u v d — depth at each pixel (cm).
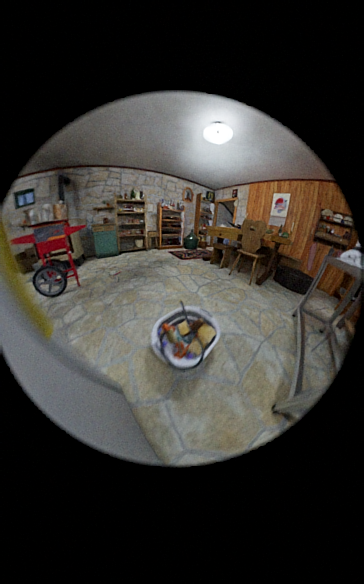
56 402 5.6
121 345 57.6
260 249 218.0
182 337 61.3
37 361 6.8
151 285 125.9
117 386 31.9
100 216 210.6
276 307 91.9
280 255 179.1
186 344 60.6
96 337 59.1
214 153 130.2
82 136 63.4
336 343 29.5
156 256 240.6
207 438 18.9
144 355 53.9
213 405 31.1
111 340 59.4
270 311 87.2
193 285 130.5
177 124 74.0
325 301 93.0
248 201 233.4
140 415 26.8
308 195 108.6
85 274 143.7
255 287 131.1
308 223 128.4
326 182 67.5
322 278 123.3
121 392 33.1
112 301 94.9
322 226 105.4
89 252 232.6
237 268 197.4
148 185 228.8
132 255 243.9
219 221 371.1
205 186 298.9
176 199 282.3
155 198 254.4
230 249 179.3
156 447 16.1
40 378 5.8
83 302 88.1
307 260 147.5
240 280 149.0
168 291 116.4
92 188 171.1
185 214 319.4
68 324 62.6
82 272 149.8
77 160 111.2
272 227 201.8
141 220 243.8
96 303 89.5
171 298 105.5
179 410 30.0
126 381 39.5
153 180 227.4
